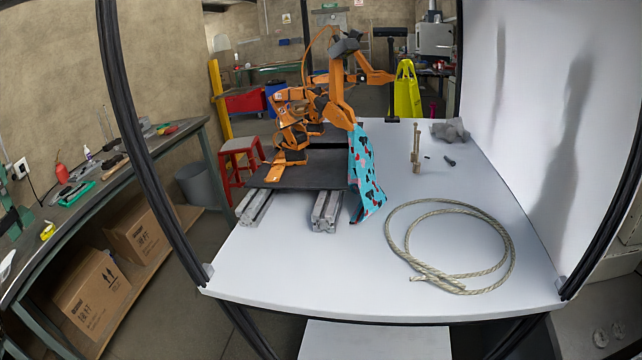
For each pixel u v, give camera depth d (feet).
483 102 2.177
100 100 3.553
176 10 5.104
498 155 1.916
